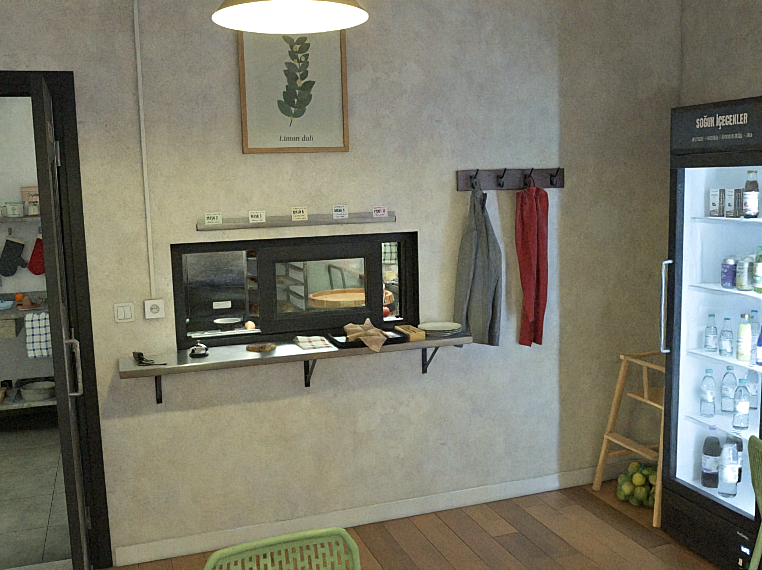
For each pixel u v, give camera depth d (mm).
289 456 3654
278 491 3657
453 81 3698
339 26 2026
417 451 3875
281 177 3481
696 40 3992
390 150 3636
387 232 3680
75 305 3254
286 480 3664
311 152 3503
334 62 3485
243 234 3456
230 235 3437
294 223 3510
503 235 3887
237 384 3529
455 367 3888
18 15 3049
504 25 3750
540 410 4086
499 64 3767
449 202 3767
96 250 3258
